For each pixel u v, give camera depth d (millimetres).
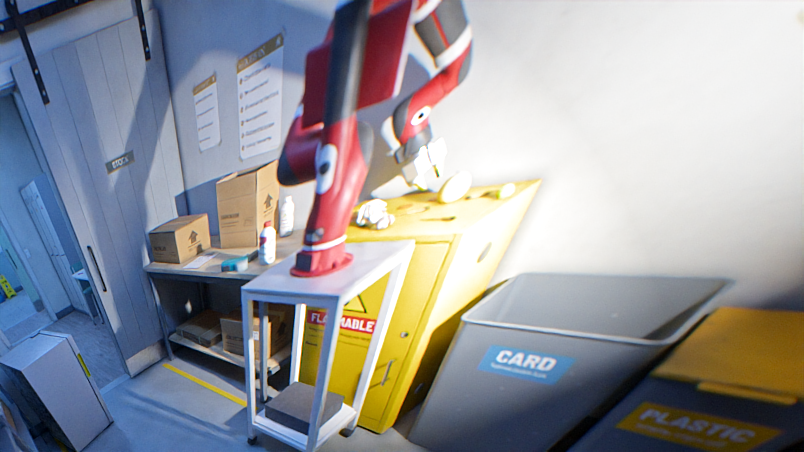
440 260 1020
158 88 1883
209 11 1515
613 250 980
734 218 808
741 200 789
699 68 745
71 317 5145
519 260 1152
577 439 1292
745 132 744
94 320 4415
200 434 2102
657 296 944
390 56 711
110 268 2309
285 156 994
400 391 1402
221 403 2254
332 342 1036
